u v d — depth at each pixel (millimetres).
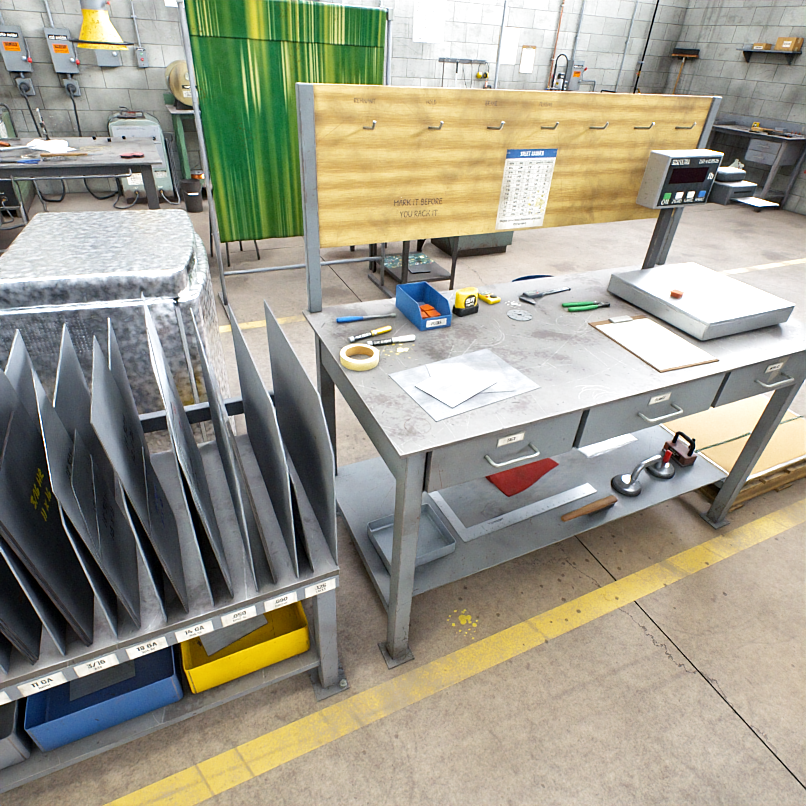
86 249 1735
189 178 5420
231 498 1401
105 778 1343
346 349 1417
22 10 4885
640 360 1513
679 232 5895
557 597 1866
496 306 1769
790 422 2588
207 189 3170
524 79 7305
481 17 6628
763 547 2114
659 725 1527
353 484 1985
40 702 1294
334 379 1601
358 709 1516
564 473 2105
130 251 1743
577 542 2080
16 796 1302
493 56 6954
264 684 1420
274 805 1317
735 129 6958
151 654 1449
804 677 1673
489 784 1381
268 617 1560
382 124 1436
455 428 1195
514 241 5272
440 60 6691
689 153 1719
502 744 1462
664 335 1645
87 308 1598
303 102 1318
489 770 1408
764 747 1495
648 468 2150
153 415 1487
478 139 1579
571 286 1960
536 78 7372
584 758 1445
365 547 1743
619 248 5280
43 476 1066
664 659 1696
